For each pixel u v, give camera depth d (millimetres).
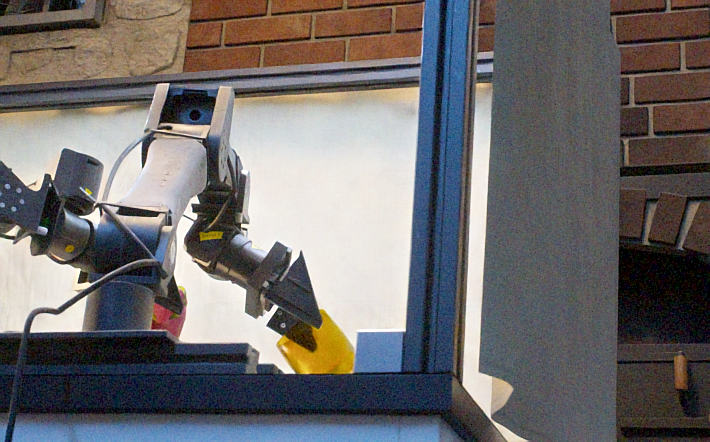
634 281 2980
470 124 1131
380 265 2265
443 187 1090
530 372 1258
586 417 1629
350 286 2254
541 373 1273
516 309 1243
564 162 1436
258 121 2422
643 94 2932
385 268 2263
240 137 2422
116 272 1145
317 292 2276
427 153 1103
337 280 2268
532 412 1250
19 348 1153
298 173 2366
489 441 1162
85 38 3431
